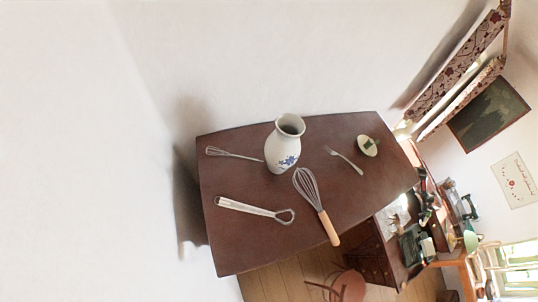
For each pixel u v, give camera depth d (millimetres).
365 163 570
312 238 425
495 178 679
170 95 383
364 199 494
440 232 773
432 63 472
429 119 1259
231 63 367
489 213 739
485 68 455
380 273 951
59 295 54
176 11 209
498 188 642
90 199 138
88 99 144
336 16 292
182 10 212
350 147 601
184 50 292
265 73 426
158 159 407
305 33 332
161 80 332
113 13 151
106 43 168
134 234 219
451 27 270
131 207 233
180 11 212
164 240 327
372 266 1046
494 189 691
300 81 485
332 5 264
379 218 1003
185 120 484
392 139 667
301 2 254
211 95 438
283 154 391
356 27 323
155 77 318
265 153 433
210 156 526
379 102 708
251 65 390
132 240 208
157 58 279
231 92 453
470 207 922
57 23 62
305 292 1336
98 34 142
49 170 80
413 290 1253
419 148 1774
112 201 184
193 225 602
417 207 1065
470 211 1002
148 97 353
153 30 222
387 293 1279
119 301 125
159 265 265
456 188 1216
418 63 470
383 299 1246
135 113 297
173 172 518
